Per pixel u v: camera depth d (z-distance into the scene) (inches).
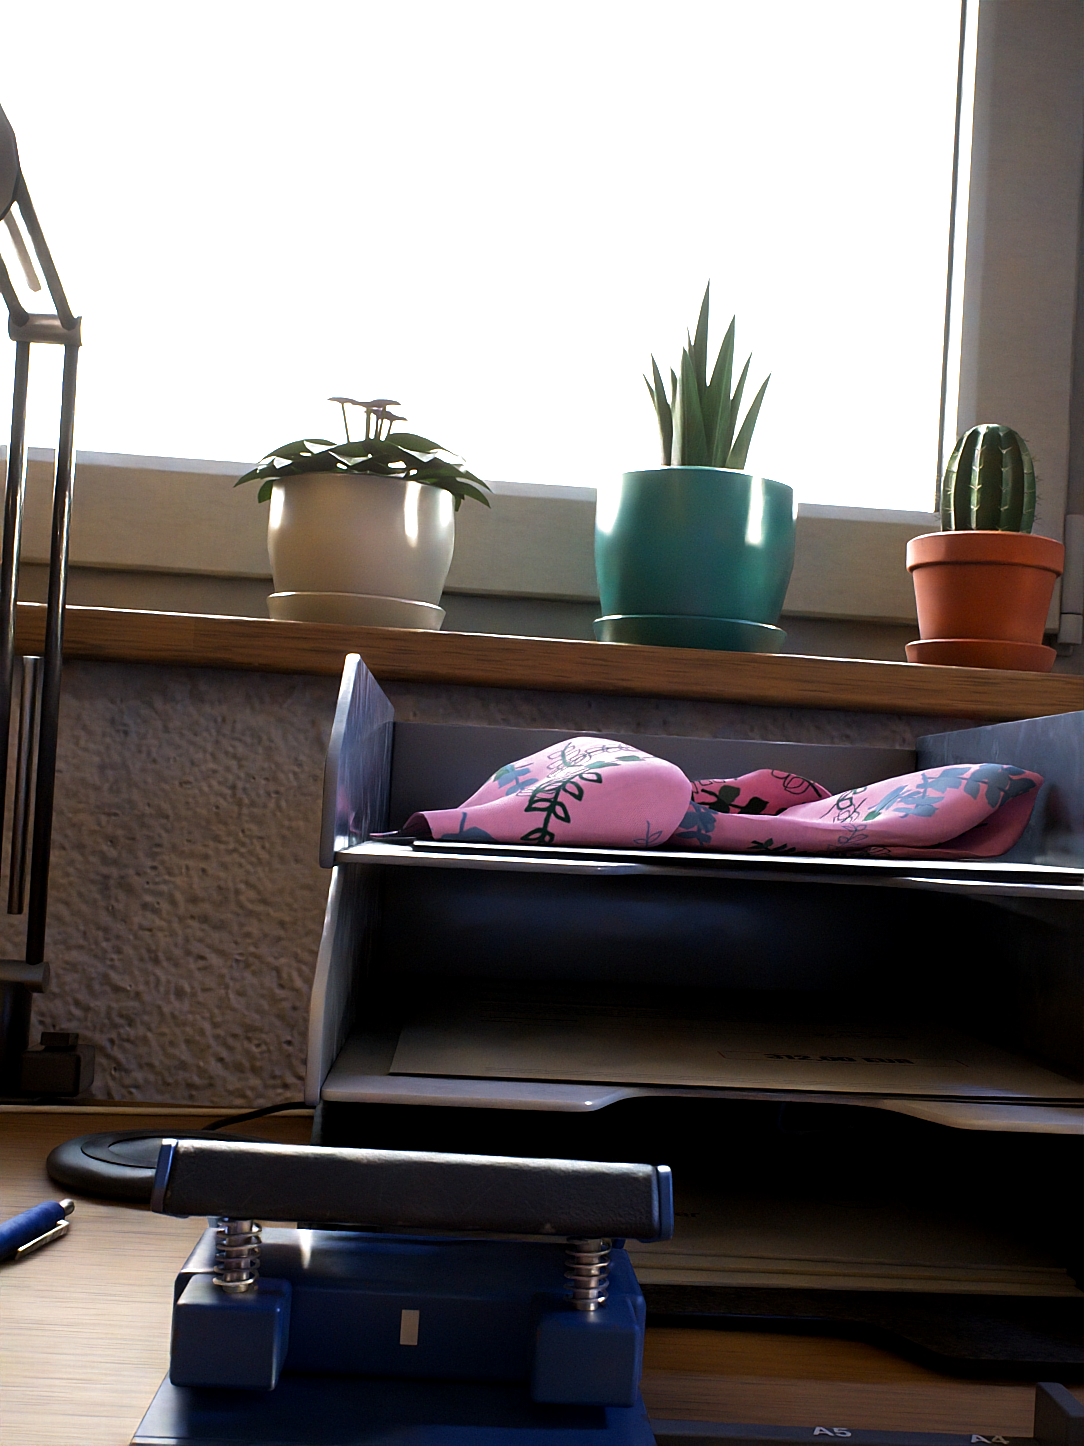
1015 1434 17.07
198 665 34.16
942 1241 23.05
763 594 35.82
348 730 19.74
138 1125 30.01
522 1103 18.48
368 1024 24.12
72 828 34.60
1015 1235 23.63
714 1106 31.96
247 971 34.63
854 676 34.12
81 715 34.71
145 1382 16.97
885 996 32.22
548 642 33.89
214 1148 14.11
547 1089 19.22
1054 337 43.33
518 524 42.45
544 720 35.16
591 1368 15.25
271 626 33.61
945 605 36.60
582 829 22.22
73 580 42.65
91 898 34.55
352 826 21.43
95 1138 26.45
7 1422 15.68
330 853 18.51
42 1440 15.30
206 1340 15.10
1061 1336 19.57
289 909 34.73
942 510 37.56
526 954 31.93
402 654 33.71
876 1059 22.65
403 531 35.28
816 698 34.08
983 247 43.37
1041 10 43.73
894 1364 19.10
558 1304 15.80
